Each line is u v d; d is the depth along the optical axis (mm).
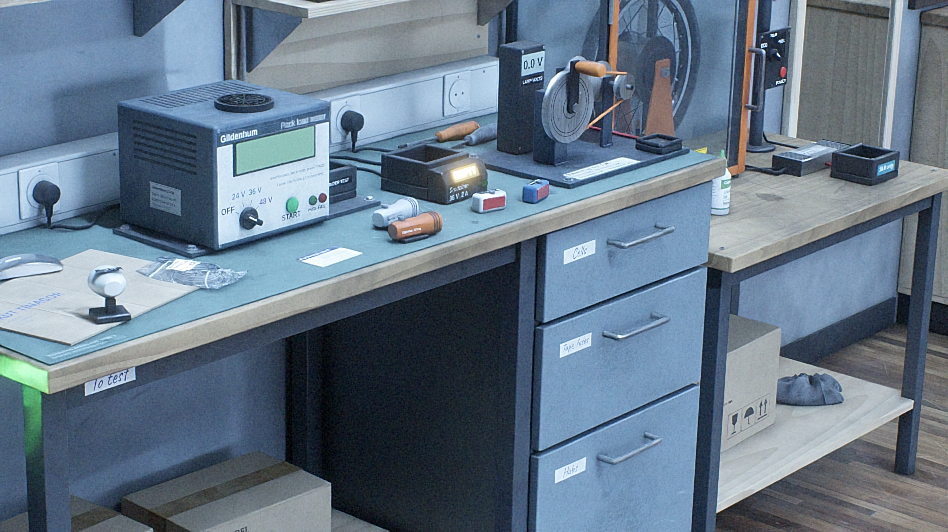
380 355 3643
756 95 4479
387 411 3663
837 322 5316
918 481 4543
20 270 2880
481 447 3527
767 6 4417
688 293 3690
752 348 4216
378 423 3685
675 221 3606
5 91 3130
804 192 4188
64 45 3197
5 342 2644
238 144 2991
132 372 2722
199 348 2808
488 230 3189
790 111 4864
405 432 3644
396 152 3380
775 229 3928
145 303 2793
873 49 5119
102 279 2698
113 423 3453
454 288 3487
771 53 4422
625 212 3481
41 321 2713
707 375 3861
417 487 3655
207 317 2766
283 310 2861
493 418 3493
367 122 3664
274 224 3089
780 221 3981
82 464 3419
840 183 4262
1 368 2625
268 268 2968
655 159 3590
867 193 4193
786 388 4472
